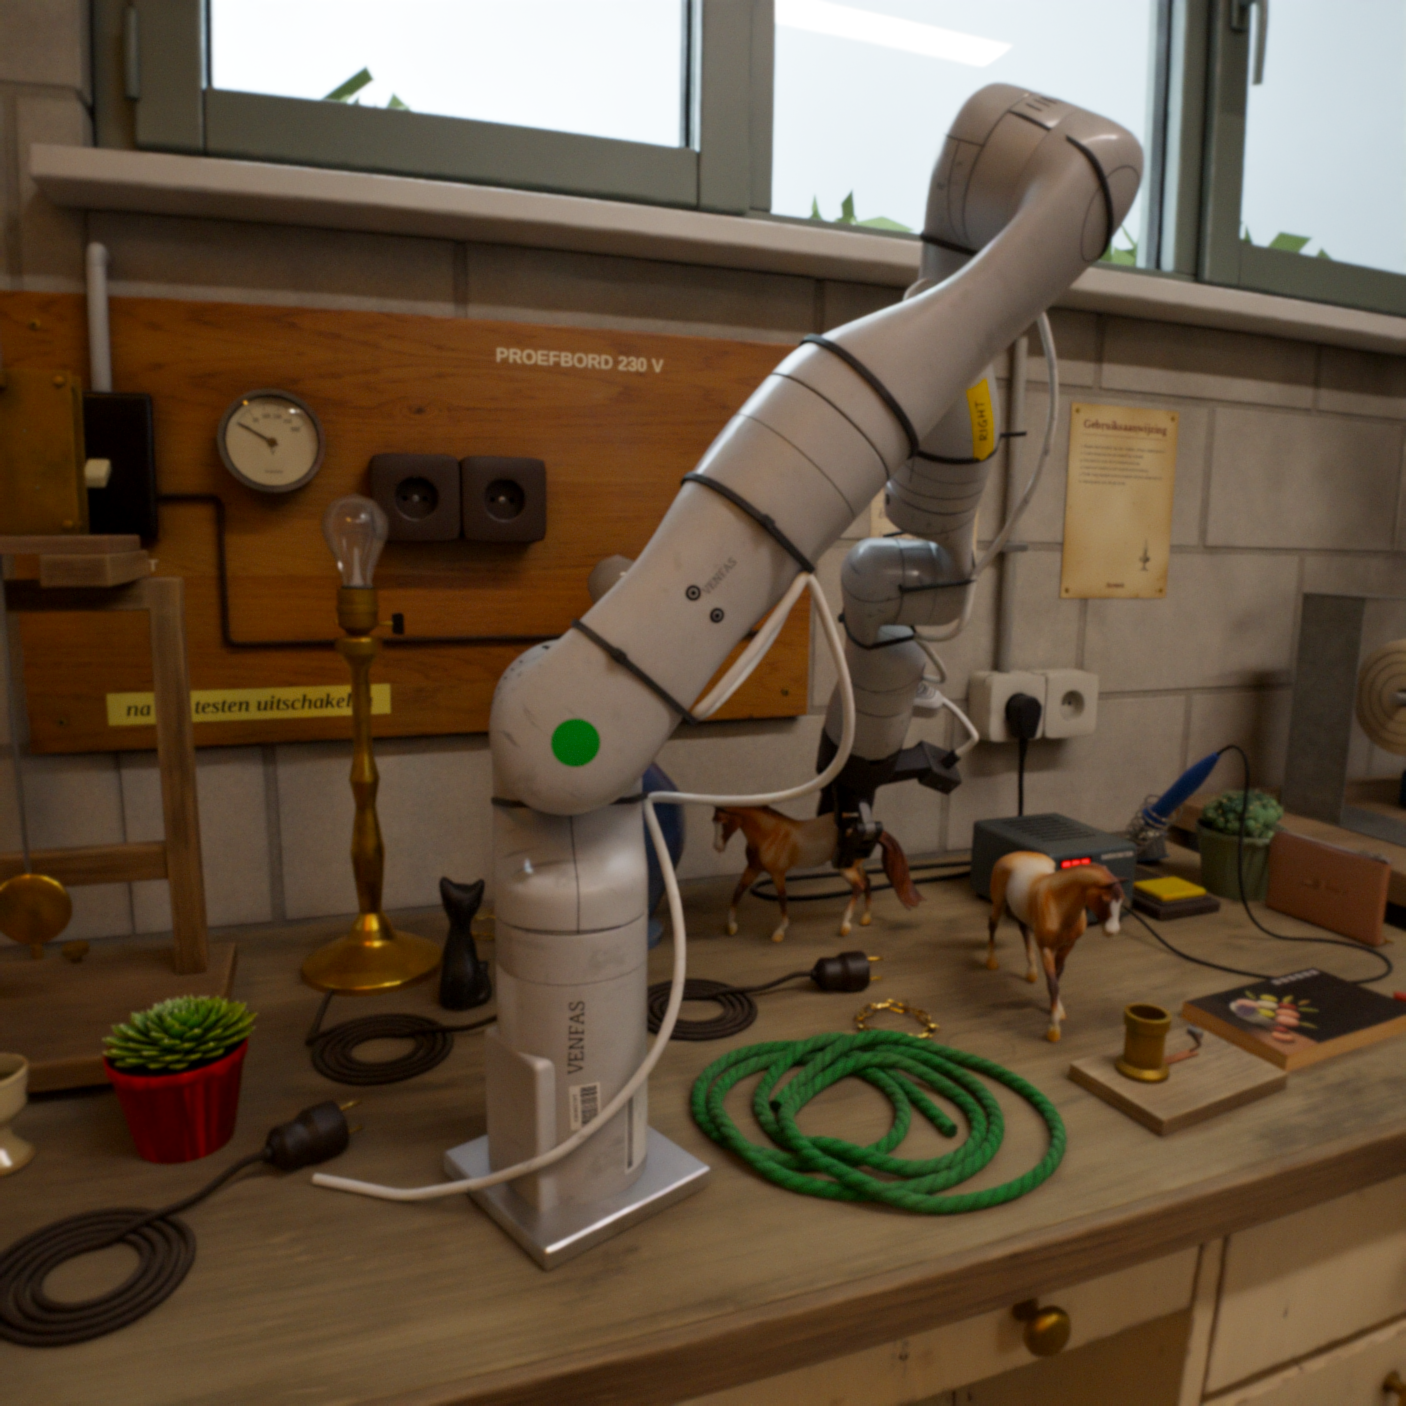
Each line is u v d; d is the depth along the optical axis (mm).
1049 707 1288
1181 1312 725
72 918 980
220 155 951
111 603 785
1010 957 1006
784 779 1229
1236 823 1139
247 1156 624
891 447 559
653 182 1087
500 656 1065
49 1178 625
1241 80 1333
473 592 1046
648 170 1083
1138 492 1344
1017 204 557
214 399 935
